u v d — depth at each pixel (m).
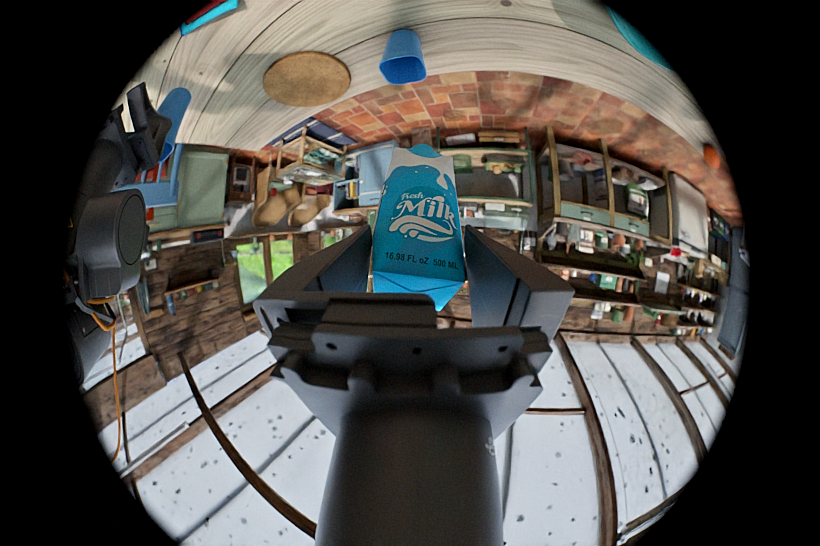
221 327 1.782
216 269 1.693
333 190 2.237
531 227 1.888
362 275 0.111
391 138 1.801
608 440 0.618
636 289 1.307
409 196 0.125
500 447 0.930
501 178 1.883
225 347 1.817
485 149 1.439
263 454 0.780
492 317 0.082
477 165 1.825
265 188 1.867
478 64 0.199
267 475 0.642
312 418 1.187
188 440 0.538
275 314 0.056
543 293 0.054
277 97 0.243
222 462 0.569
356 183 2.130
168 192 0.269
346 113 1.235
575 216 1.212
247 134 0.355
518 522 0.397
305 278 0.063
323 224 2.925
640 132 0.436
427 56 0.196
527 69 0.172
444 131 1.605
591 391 1.128
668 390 0.531
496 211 1.584
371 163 1.982
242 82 0.153
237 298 2.016
